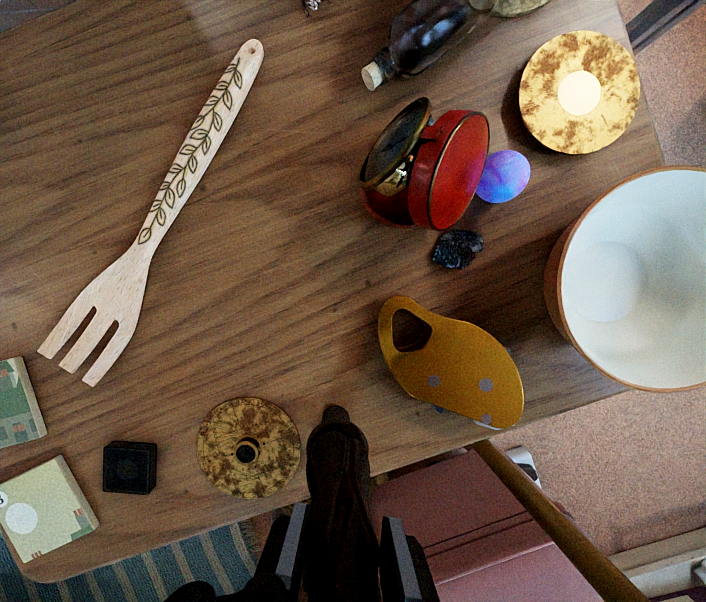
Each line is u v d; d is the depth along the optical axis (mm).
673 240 216
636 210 213
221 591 804
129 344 246
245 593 80
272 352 244
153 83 233
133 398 249
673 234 214
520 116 229
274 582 84
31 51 234
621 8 705
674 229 213
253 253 240
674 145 721
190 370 247
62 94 235
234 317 243
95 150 237
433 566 449
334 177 235
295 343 244
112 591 815
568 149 221
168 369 247
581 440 770
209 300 243
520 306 238
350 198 236
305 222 237
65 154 238
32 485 247
